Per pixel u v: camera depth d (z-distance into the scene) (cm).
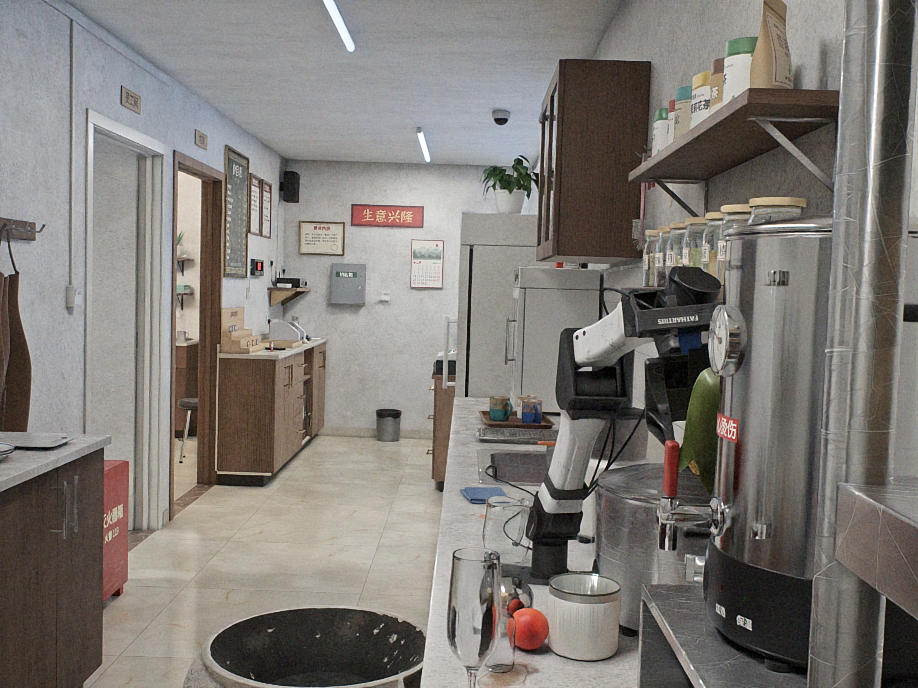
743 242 91.5
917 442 83.5
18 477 252.6
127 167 510.7
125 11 400.6
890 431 33.2
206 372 644.4
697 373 114.4
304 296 869.4
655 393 113.1
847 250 33.1
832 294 33.7
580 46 434.2
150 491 526.3
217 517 560.6
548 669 127.5
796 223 86.0
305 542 512.4
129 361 517.2
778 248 87.3
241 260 700.2
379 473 707.7
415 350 871.5
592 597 129.6
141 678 331.4
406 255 866.3
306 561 477.3
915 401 83.2
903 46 32.2
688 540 135.4
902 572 28.3
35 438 296.8
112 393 517.8
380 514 580.6
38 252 371.5
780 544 87.6
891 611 84.1
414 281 866.6
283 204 856.6
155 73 497.0
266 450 646.3
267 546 502.2
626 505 139.8
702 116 184.3
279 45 449.7
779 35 147.1
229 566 464.9
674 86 265.9
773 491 88.1
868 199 32.6
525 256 445.2
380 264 867.0
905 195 32.7
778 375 87.5
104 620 386.3
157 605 406.0
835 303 33.6
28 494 263.2
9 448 270.7
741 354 91.5
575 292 386.7
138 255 518.3
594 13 382.3
